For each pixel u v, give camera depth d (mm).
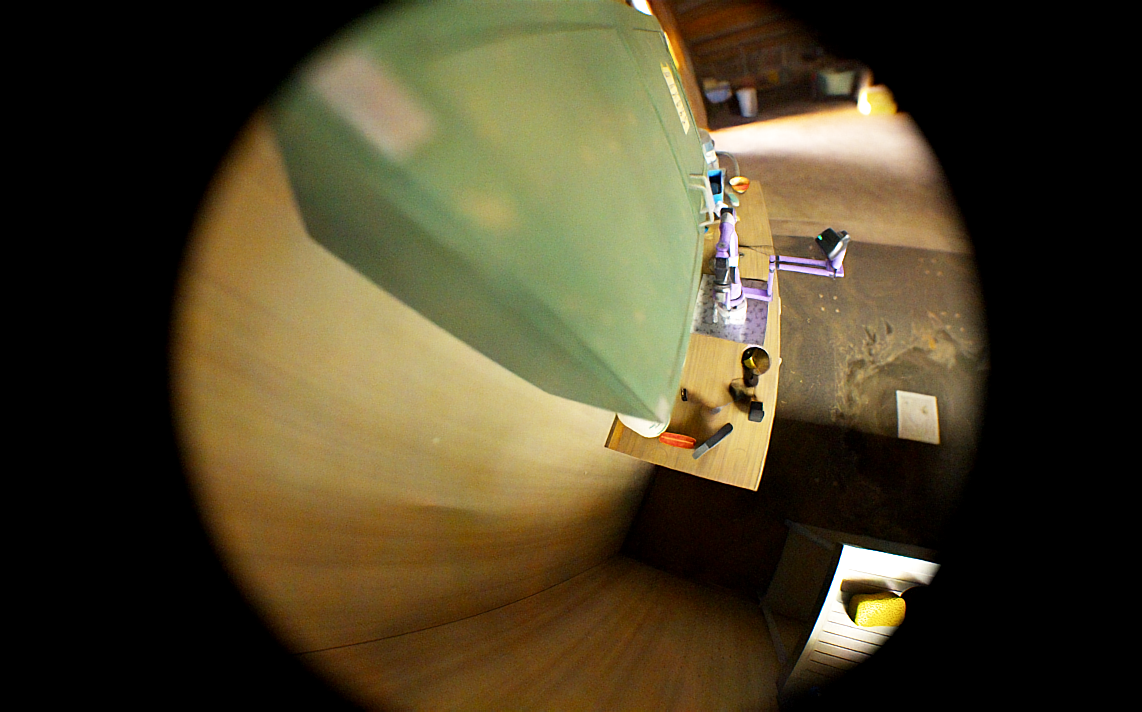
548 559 756
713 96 3264
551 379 431
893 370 878
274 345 178
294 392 206
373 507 304
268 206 132
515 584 624
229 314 121
